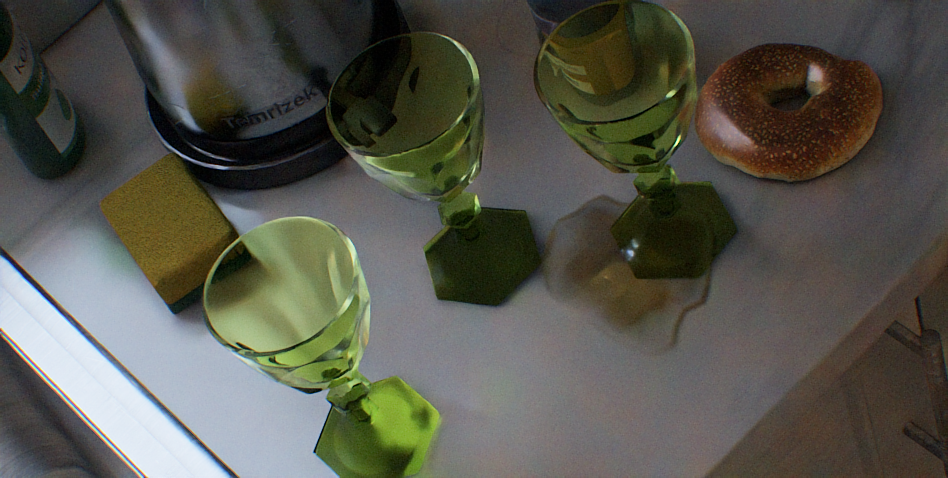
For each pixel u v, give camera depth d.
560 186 1.191
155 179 1.240
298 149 1.248
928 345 1.149
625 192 1.175
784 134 1.130
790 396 1.067
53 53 1.387
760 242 1.127
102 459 1.275
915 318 1.217
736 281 1.117
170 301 1.206
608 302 1.132
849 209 1.123
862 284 1.092
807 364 1.073
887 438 1.277
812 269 1.107
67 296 1.251
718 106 1.153
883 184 1.126
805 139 1.127
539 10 1.167
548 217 1.180
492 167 1.214
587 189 1.184
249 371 1.177
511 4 1.289
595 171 1.190
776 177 1.139
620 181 1.181
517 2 1.288
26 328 1.242
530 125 1.225
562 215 1.178
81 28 1.393
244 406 1.163
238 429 1.154
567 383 1.110
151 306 1.227
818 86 1.158
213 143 1.246
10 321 1.250
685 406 1.080
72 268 1.264
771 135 1.131
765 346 1.087
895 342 1.215
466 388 1.127
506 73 1.255
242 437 1.150
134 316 1.226
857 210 1.121
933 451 1.271
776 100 1.173
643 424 1.080
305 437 1.138
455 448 1.105
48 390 1.245
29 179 1.321
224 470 1.136
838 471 1.264
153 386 1.190
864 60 1.182
